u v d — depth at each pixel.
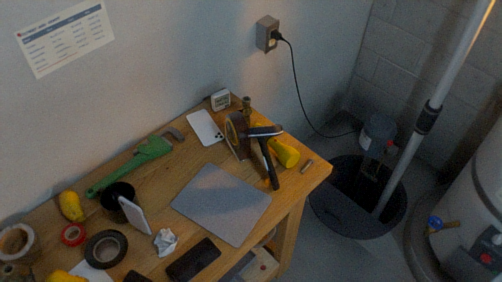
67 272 0.968
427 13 1.768
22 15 0.773
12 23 0.768
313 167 1.186
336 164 2.275
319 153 2.308
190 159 1.201
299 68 1.781
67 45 0.886
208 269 0.980
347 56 2.108
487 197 1.362
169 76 1.190
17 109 0.885
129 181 1.146
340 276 1.836
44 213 1.074
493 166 1.318
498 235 1.325
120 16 0.947
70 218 1.035
